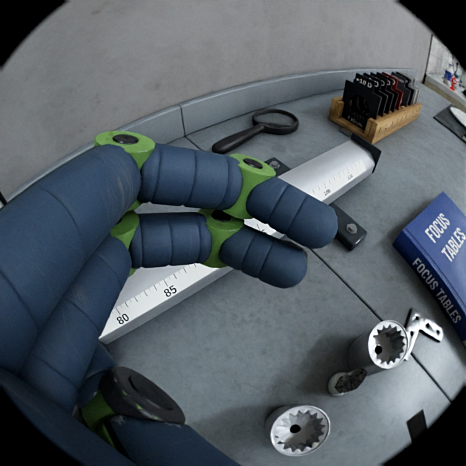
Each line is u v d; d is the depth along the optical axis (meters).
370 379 0.185
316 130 0.435
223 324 0.232
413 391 0.165
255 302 0.245
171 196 0.063
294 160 0.378
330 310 0.235
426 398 0.154
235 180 0.068
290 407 0.151
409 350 0.192
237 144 0.389
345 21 0.442
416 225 0.259
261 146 0.401
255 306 0.243
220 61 0.384
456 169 0.389
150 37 0.284
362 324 0.222
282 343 0.218
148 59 0.310
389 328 0.178
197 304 0.245
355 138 0.337
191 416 0.176
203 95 0.418
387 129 0.417
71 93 0.271
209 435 0.164
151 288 0.210
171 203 0.066
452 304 0.197
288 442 0.140
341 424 0.161
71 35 0.205
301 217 0.067
